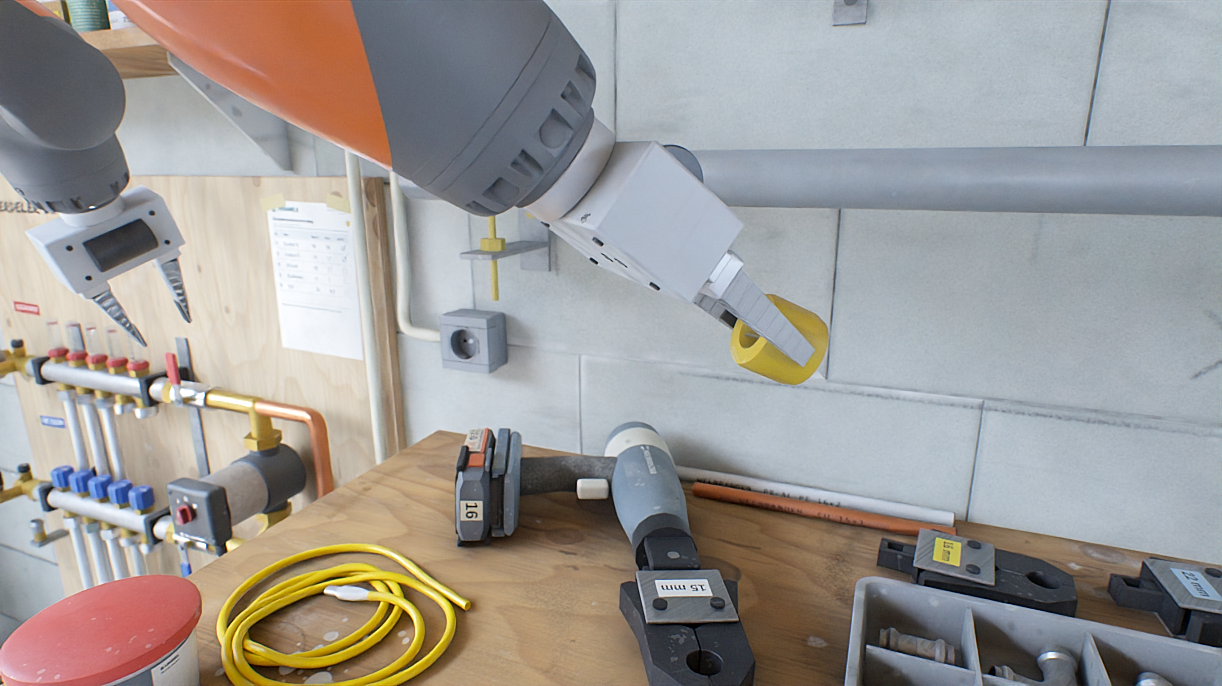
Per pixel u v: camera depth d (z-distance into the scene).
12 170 0.645
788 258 0.707
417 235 0.882
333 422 0.997
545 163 0.301
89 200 0.685
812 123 0.667
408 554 0.641
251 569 0.619
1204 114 0.552
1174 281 0.586
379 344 0.926
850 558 0.632
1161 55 0.554
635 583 0.518
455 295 0.882
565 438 0.868
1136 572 0.608
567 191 0.327
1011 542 0.657
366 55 0.256
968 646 0.478
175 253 0.808
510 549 0.649
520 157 0.295
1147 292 0.595
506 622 0.546
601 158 0.327
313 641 0.526
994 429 0.670
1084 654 0.475
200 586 0.594
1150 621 0.544
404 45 0.258
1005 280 0.635
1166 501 0.628
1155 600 0.541
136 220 0.746
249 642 0.506
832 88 0.653
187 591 0.468
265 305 0.993
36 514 1.431
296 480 0.996
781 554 0.639
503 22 0.276
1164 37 0.550
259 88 0.265
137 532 1.120
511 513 0.650
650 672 0.443
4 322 1.270
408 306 0.892
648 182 0.303
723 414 0.777
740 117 0.692
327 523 0.697
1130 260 0.595
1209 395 0.596
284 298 0.974
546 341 0.845
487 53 0.273
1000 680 0.434
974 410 0.673
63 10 0.870
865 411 0.714
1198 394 0.599
